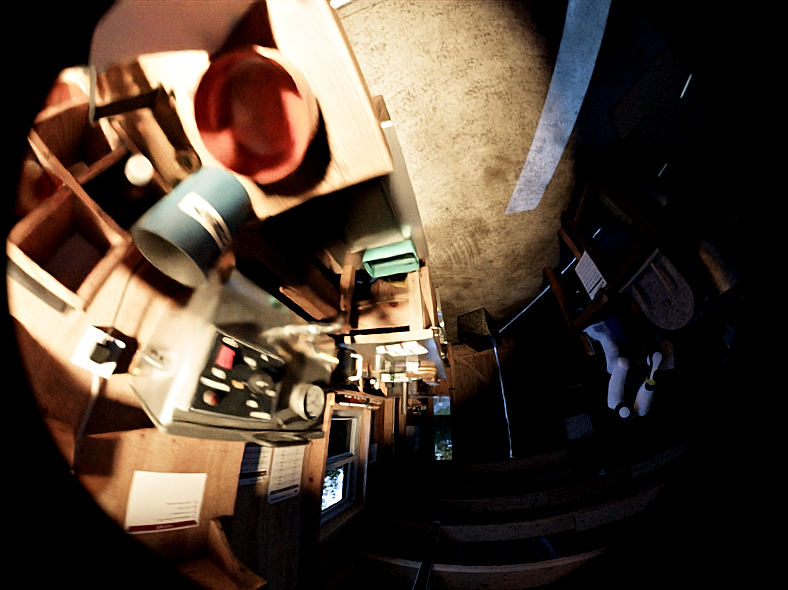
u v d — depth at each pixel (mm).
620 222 686
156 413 137
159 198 210
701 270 277
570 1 263
